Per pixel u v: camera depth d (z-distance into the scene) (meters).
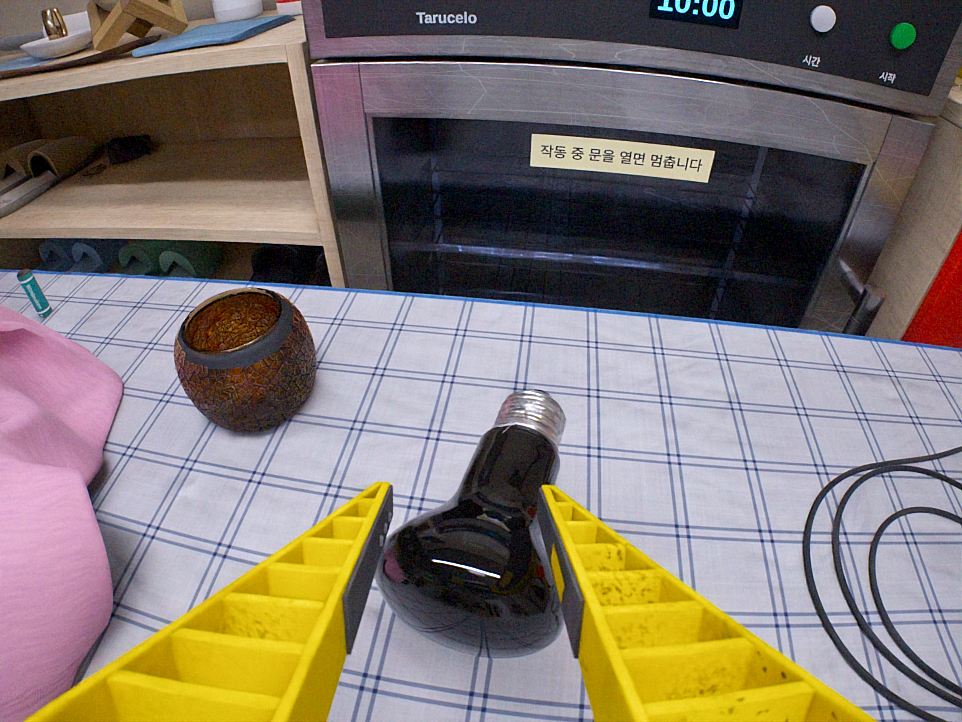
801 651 0.217
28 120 0.835
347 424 0.331
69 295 0.447
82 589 0.193
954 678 0.196
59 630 0.183
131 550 0.259
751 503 0.283
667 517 0.279
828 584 0.242
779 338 0.392
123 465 0.302
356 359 0.377
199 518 0.277
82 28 0.659
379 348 0.385
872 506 0.275
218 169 0.735
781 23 0.330
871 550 0.250
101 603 0.203
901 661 0.202
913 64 0.322
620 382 0.358
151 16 0.534
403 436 0.324
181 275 0.856
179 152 0.808
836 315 0.494
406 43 0.391
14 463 0.194
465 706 0.209
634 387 0.354
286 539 0.270
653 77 0.380
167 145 0.843
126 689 0.062
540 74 0.394
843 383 0.353
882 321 0.513
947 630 0.213
